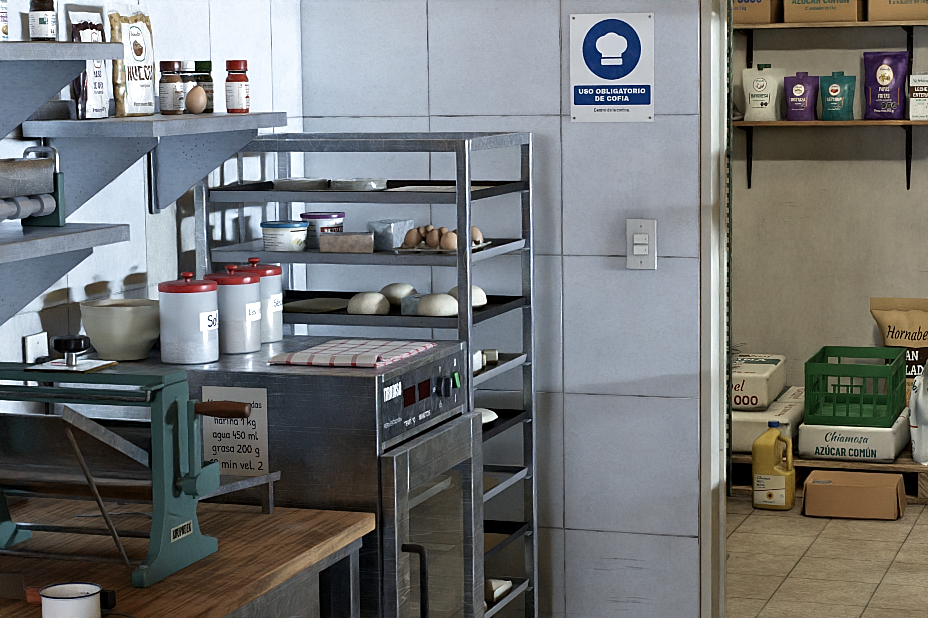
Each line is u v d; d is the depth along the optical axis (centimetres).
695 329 485.7
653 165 484.5
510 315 500.2
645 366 490.7
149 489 329.4
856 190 882.6
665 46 480.3
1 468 338.2
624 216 488.2
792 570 688.7
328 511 374.3
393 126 504.5
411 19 499.9
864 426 794.6
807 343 897.0
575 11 486.4
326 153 511.1
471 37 495.4
